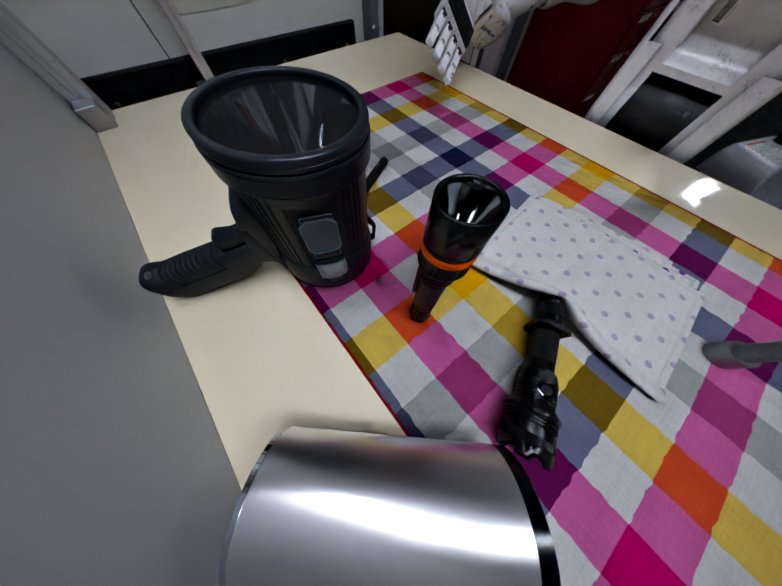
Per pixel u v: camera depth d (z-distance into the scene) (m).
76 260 0.189
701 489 0.187
